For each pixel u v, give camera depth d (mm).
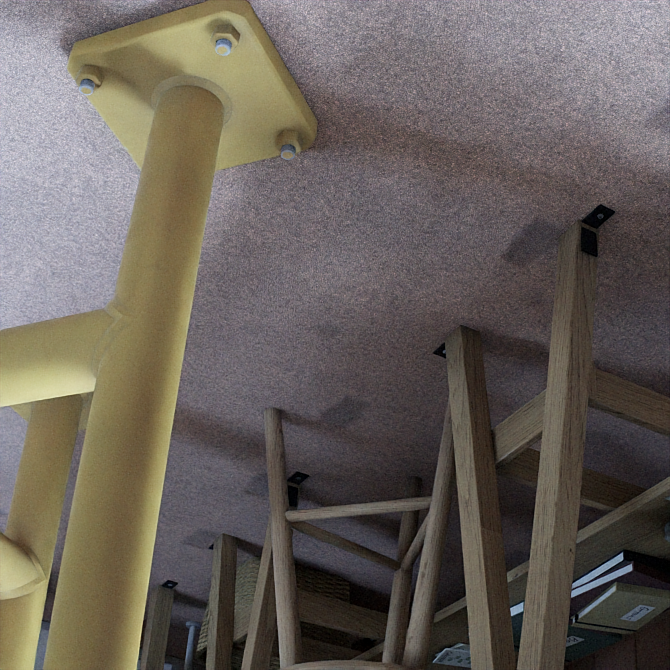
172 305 1177
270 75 1331
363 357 1827
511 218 1544
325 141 1455
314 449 2066
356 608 2159
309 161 1486
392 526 2287
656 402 1514
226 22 1270
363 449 2054
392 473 2116
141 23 1306
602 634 1927
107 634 975
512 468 1624
